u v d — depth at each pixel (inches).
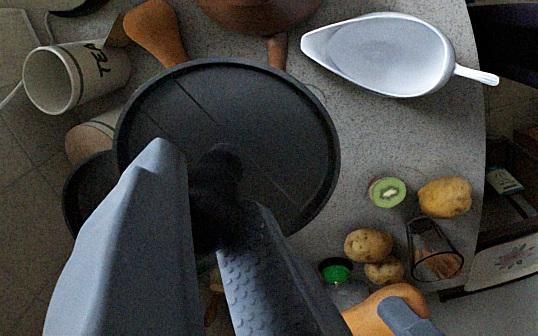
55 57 12.03
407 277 21.40
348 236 18.17
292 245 20.91
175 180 2.41
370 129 14.59
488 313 30.18
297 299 2.32
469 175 14.94
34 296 10.68
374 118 14.19
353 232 18.00
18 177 12.05
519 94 39.36
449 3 9.90
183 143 5.53
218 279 23.09
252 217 3.74
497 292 32.33
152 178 2.10
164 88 5.08
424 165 15.19
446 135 13.86
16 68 12.68
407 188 16.31
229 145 5.50
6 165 11.49
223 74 5.02
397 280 17.91
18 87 11.42
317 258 21.40
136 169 2.04
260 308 2.52
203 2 9.27
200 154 5.62
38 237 12.24
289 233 5.79
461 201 13.20
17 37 12.68
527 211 42.03
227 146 5.42
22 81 11.69
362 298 20.64
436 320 33.95
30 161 12.99
